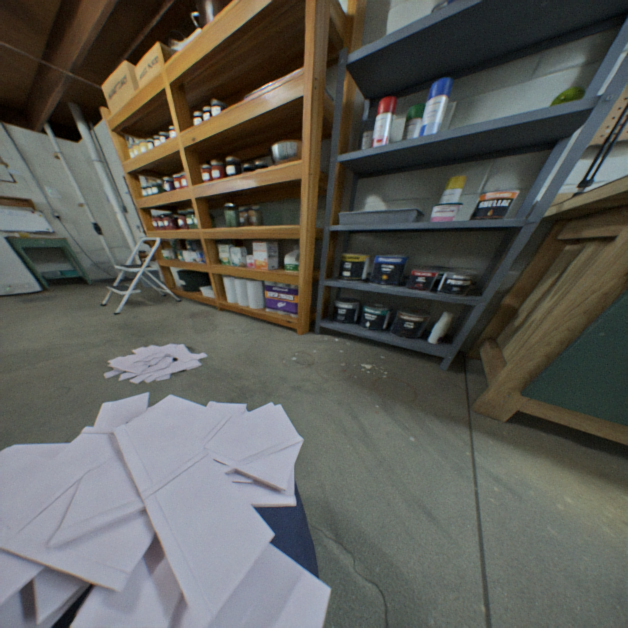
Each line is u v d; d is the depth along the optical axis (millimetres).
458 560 389
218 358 1053
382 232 1102
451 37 613
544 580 368
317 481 515
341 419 698
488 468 552
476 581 365
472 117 766
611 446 619
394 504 472
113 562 122
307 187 871
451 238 961
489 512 460
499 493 496
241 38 786
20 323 1448
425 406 761
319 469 542
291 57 920
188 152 1184
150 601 115
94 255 3035
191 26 1278
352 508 463
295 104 781
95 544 129
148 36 1400
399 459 571
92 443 192
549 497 490
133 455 177
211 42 820
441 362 1050
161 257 2008
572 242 710
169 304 1940
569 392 547
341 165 1009
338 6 717
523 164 751
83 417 690
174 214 1967
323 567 378
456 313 1092
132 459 173
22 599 128
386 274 987
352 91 880
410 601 344
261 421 227
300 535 225
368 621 325
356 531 426
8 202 2310
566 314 496
